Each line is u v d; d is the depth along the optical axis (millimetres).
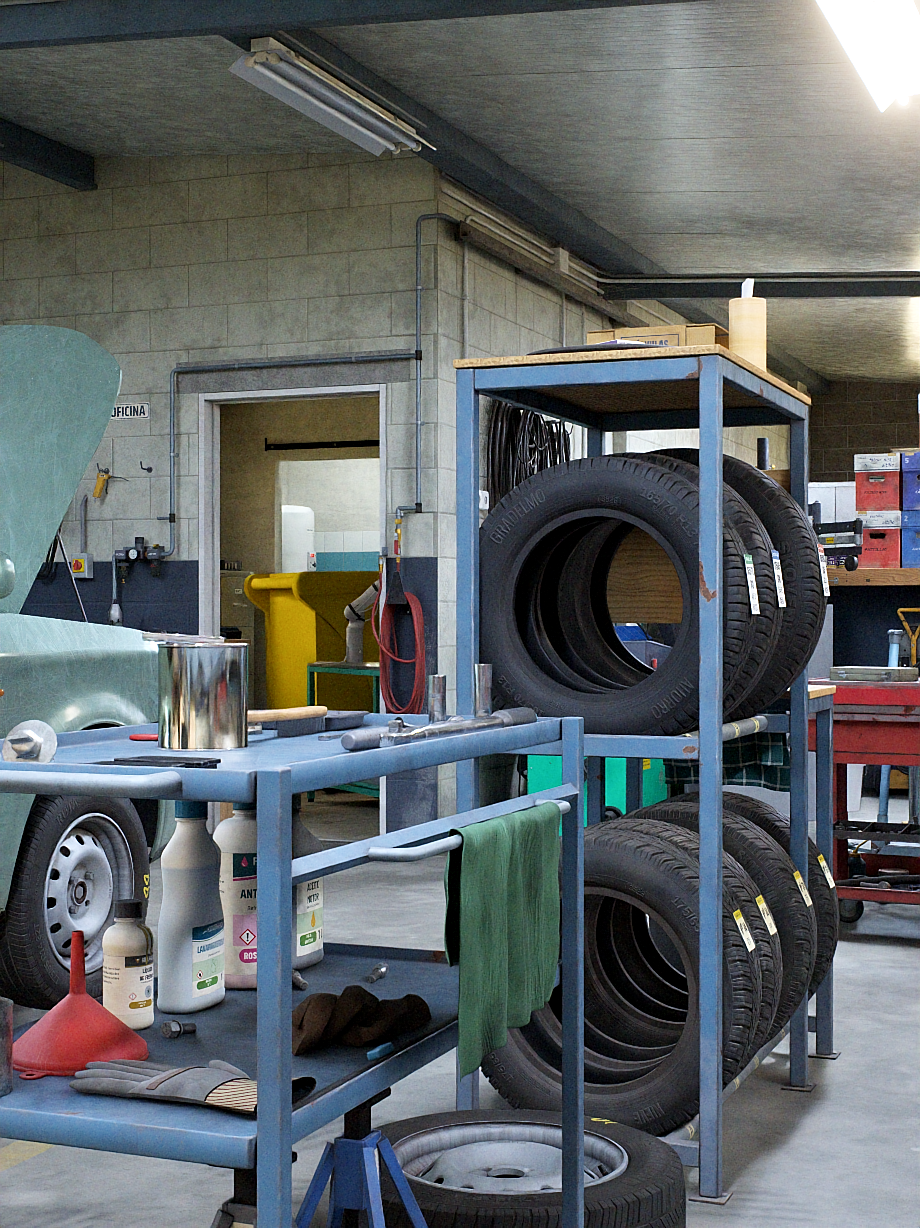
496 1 5134
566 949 2414
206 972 2212
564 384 3279
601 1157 2966
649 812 3862
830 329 12608
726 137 7396
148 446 8578
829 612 8398
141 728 2292
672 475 3294
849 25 5330
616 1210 2662
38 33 5716
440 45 6375
